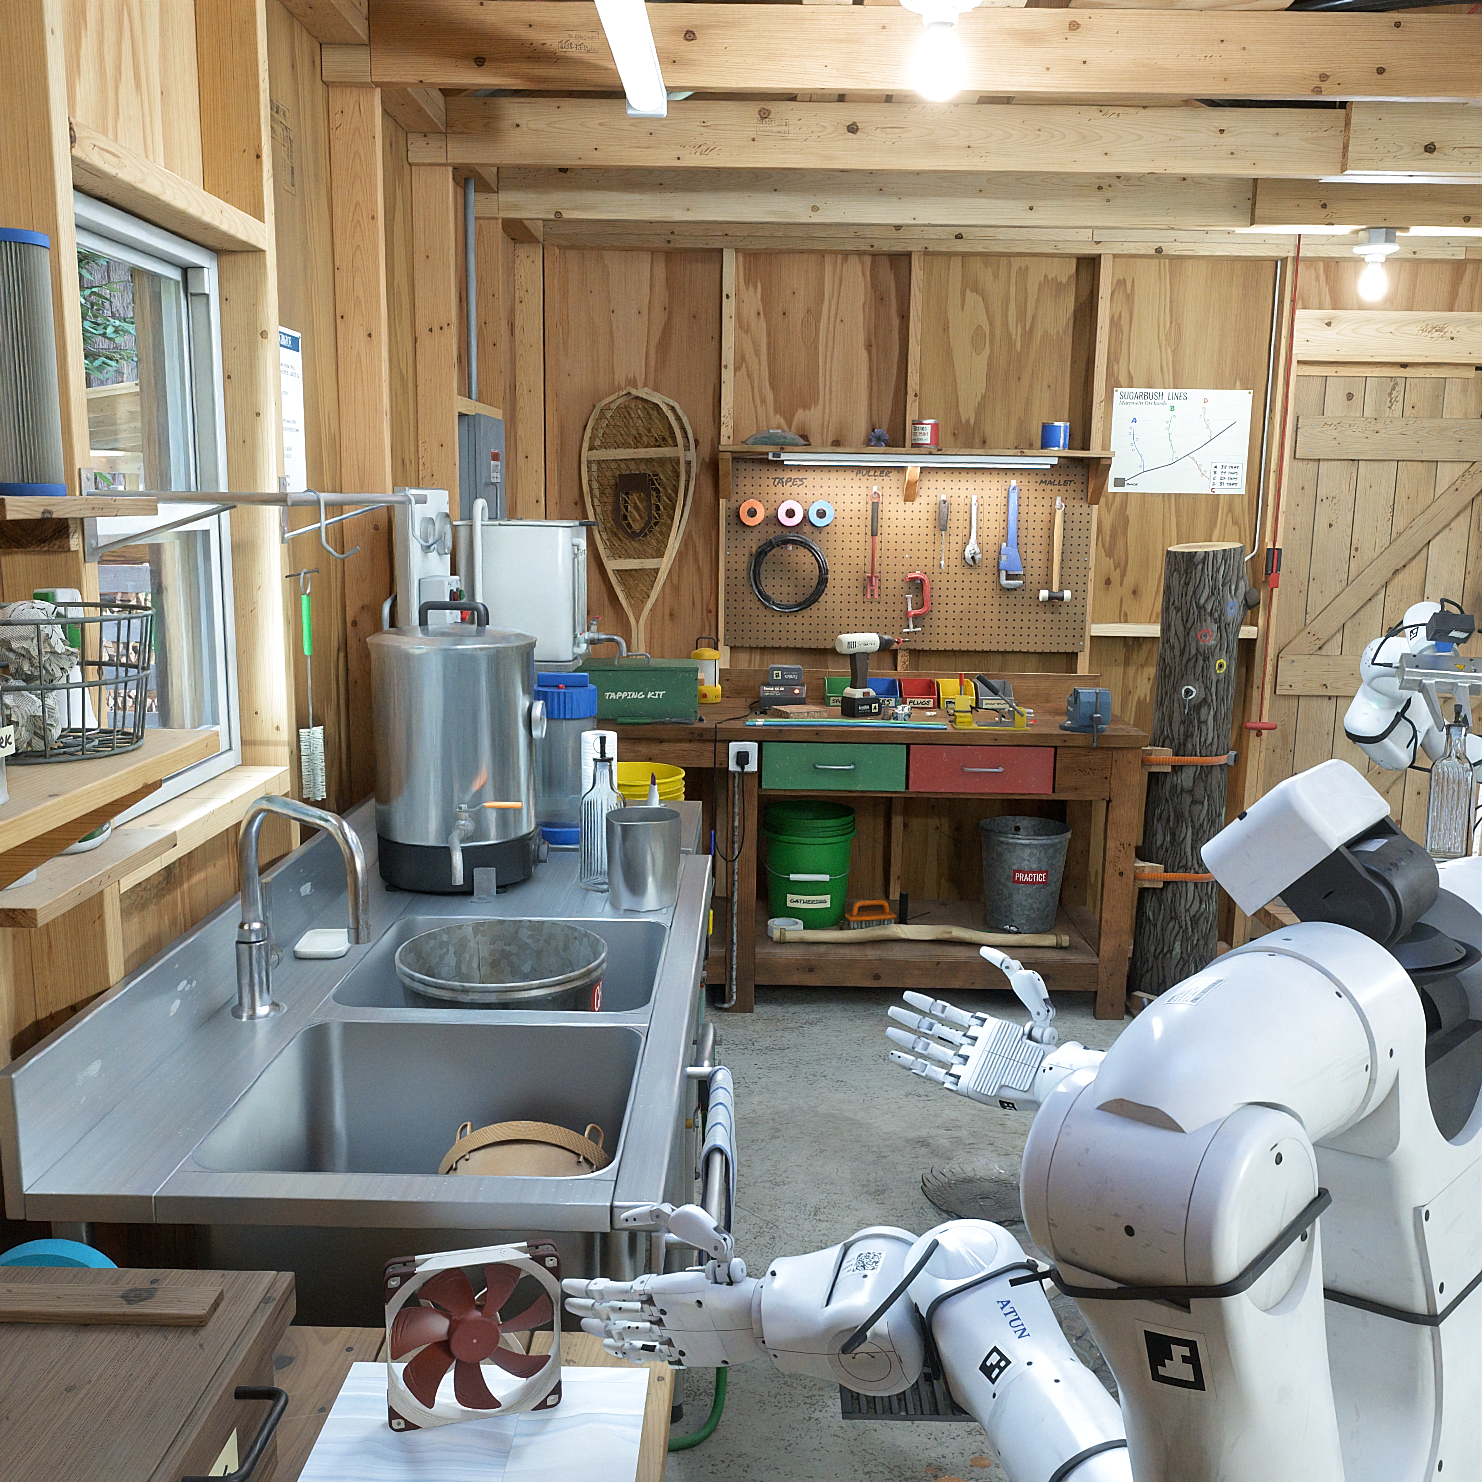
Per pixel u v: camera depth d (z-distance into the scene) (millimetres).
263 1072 1649
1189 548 4229
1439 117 3094
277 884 2066
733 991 4330
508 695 2361
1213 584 4148
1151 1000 4351
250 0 1986
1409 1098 711
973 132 3146
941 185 3757
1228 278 4642
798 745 4198
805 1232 3068
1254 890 772
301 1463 1105
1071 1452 805
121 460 9232
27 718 1026
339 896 2374
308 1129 1805
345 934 2147
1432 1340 751
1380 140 3103
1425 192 3711
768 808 4681
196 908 2053
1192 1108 612
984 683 4171
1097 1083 651
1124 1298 616
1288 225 3733
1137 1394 626
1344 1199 750
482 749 2342
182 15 1949
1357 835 782
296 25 2418
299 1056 1769
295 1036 1760
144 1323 1002
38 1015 1597
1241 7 2507
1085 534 4700
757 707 4594
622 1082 1821
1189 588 4165
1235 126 3137
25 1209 1362
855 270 4650
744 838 4270
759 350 4699
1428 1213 731
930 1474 2312
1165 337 4677
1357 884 745
